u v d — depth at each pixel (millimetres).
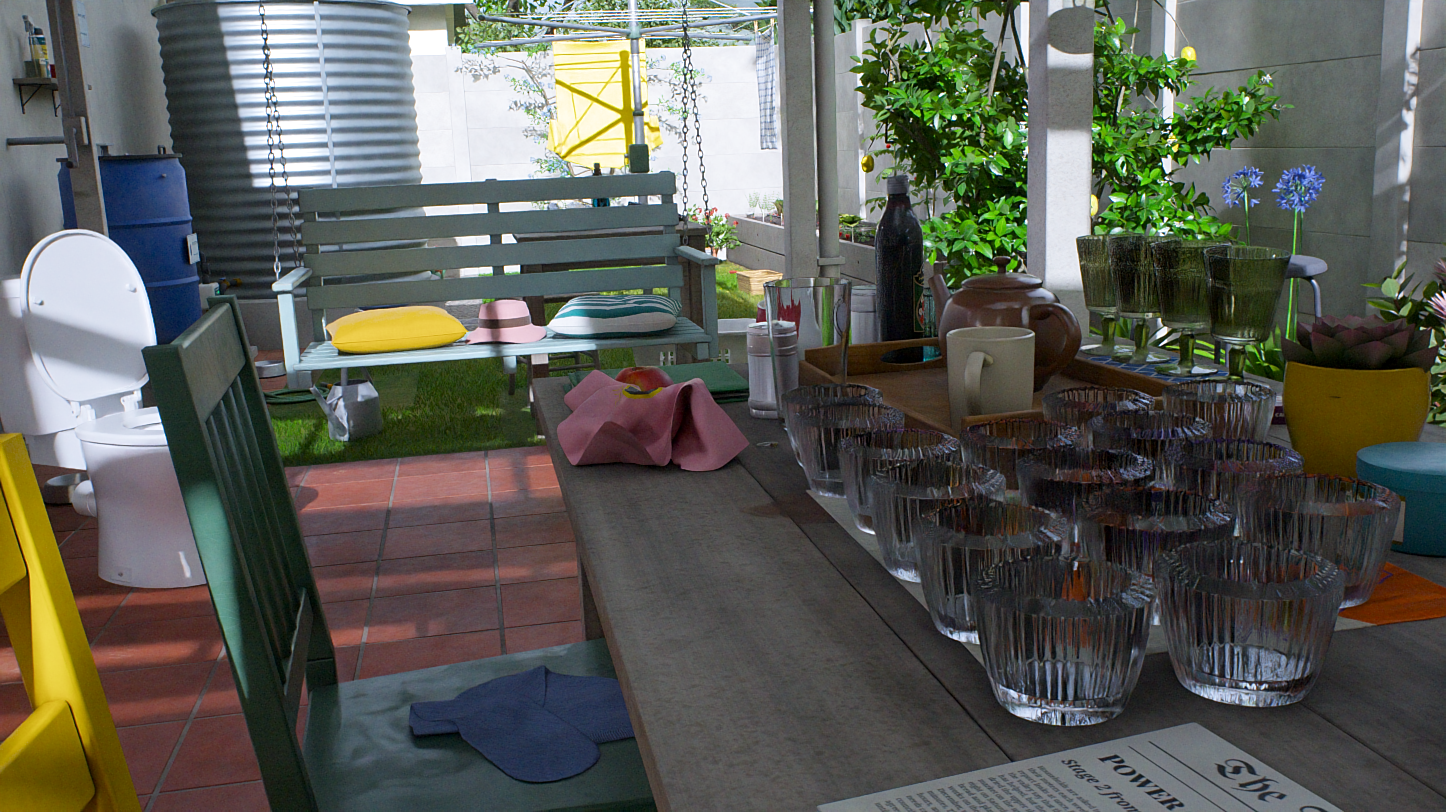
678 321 4313
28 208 5428
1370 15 4440
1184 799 554
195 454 1029
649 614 815
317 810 1131
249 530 1214
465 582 3194
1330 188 4717
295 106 7102
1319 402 1018
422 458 4517
